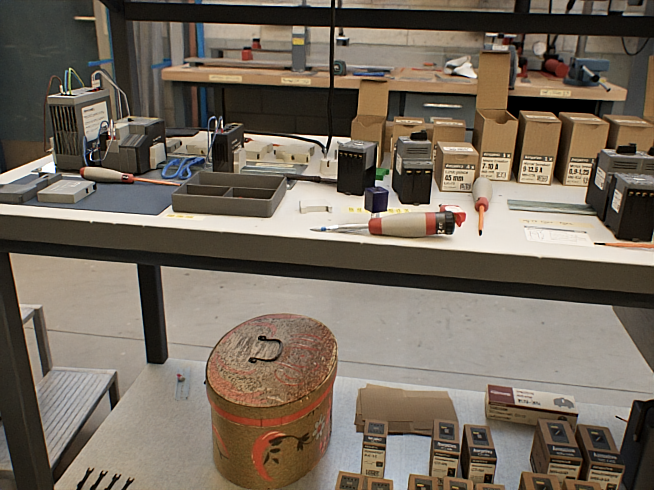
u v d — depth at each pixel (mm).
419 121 1105
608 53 2995
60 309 2400
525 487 1088
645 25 1164
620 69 3014
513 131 1024
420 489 1100
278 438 1168
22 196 868
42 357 1656
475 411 1467
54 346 2143
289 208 887
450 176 977
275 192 867
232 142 1020
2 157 3895
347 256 780
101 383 1620
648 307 793
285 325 1415
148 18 1302
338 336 2260
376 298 2563
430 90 2498
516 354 2174
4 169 3926
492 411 1433
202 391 1514
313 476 1251
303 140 1331
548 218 875
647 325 1184
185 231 802
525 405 1412
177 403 1466
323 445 1298
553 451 1176
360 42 3153
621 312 1325
